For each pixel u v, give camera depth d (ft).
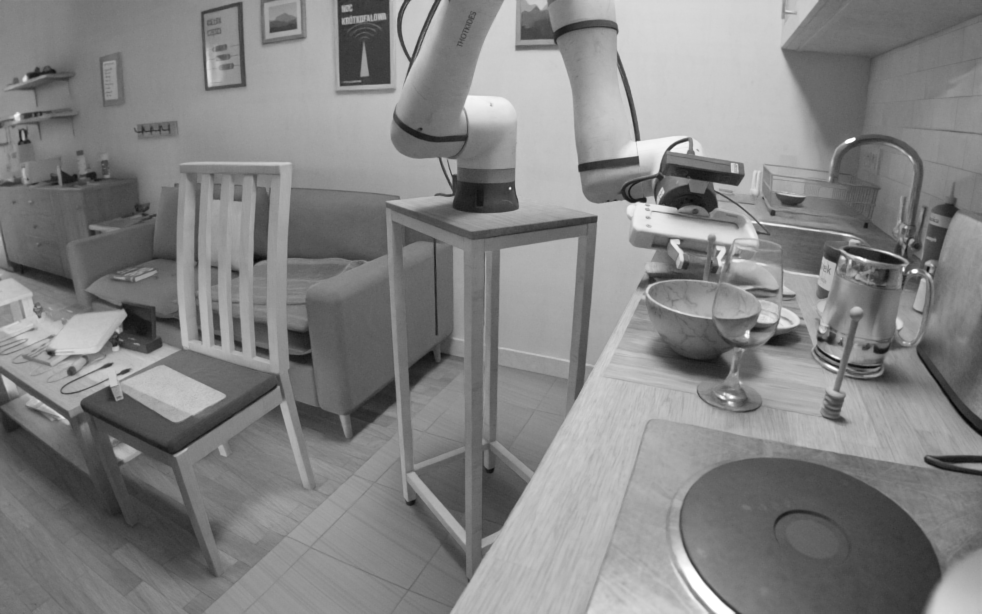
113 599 3.806
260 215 8.326
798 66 5.423
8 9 11.670
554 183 7.101
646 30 5.994
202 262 4.914
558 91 6.677
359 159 8.242
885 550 0.920
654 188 2.876
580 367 4.211
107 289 7.552
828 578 0.875
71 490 5.030
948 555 0.903
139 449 4.001
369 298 6.033
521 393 7.506
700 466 1.275
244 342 4.870
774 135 5.788
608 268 7.170
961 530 0.964
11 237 11.990
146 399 4.216
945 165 3.073
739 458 1.277
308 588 4.218
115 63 10.047
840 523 1.013
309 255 7.975
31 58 11.651
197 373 4.728
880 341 1.671
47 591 3.721
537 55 6.629
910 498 1.093
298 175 8.849
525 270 7.687
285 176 4.489
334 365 5.770
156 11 9.118
